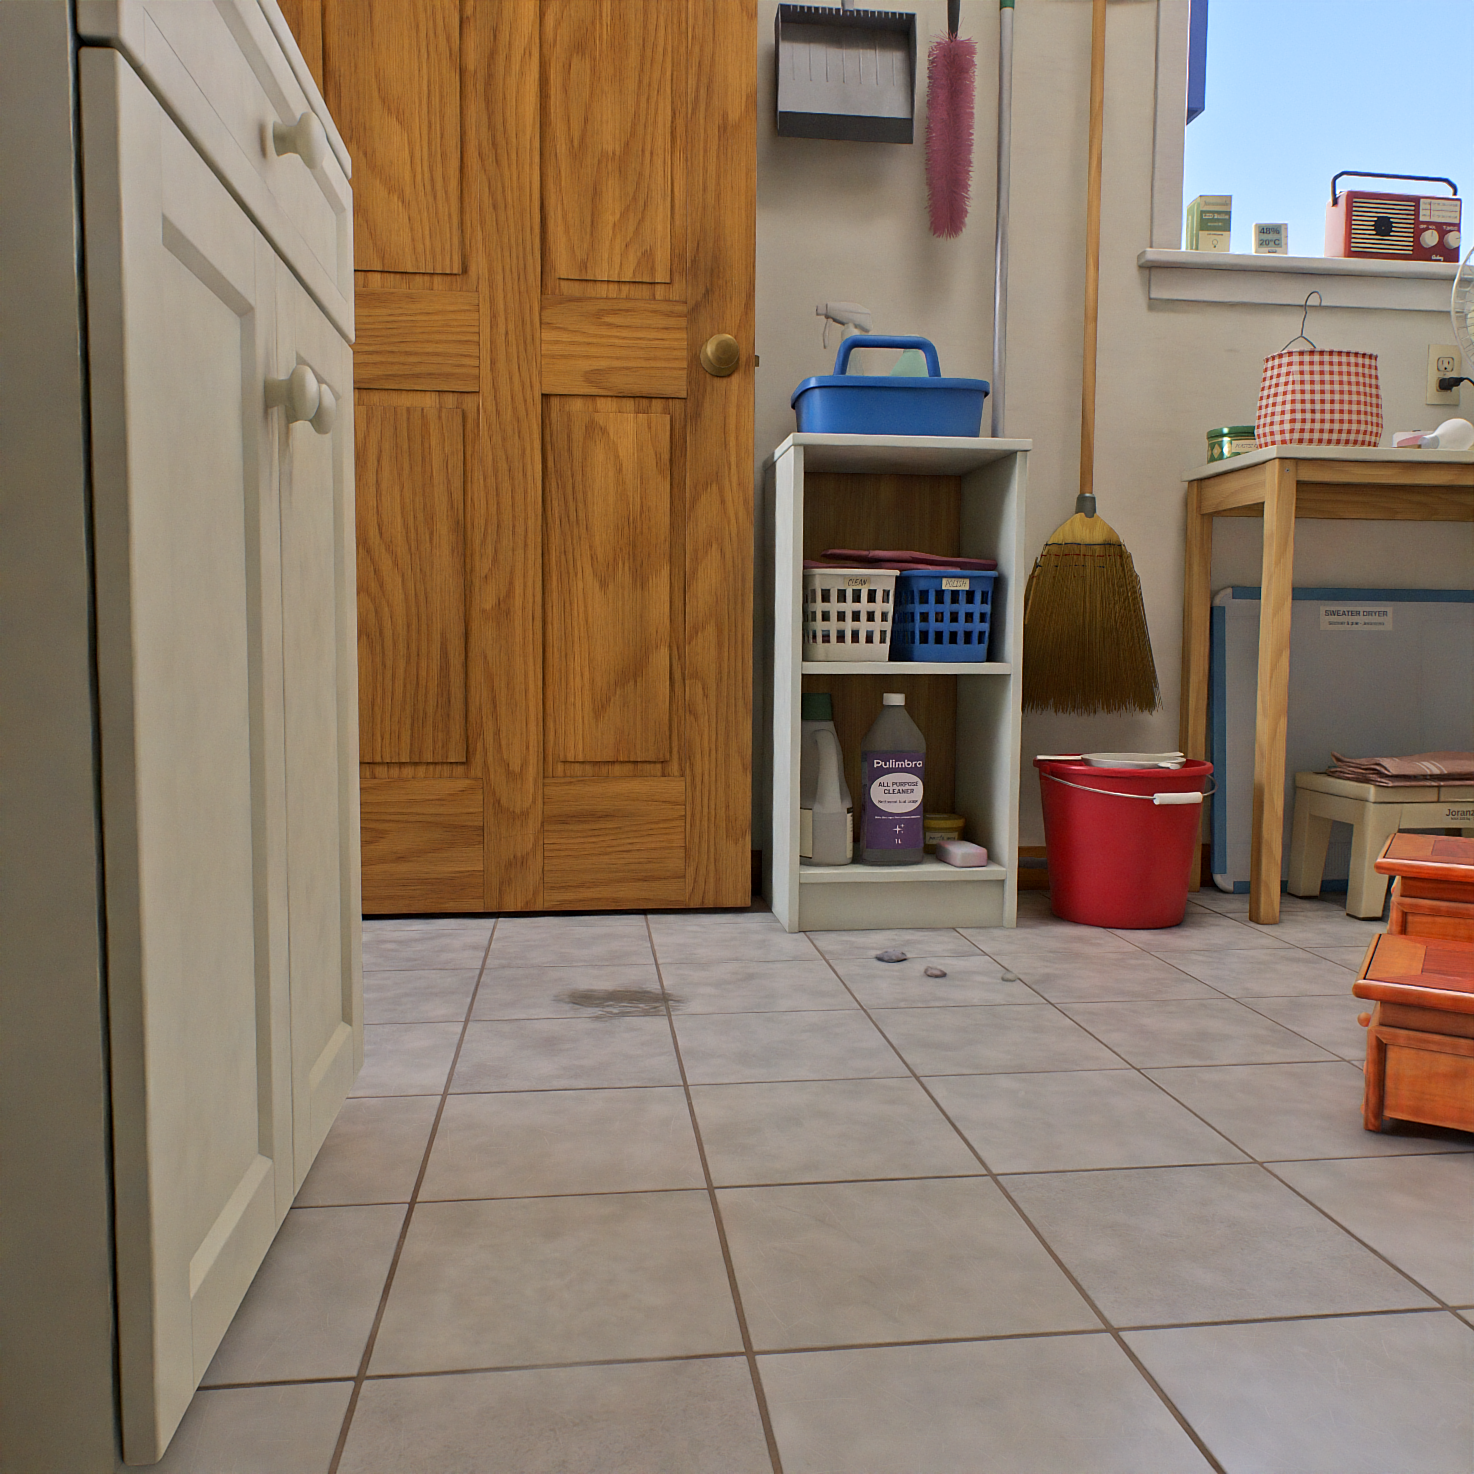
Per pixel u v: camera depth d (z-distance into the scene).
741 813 2.150
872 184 2.256
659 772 2.132
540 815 2.108
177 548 0.653
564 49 2.021
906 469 2.222
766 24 2.212
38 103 0.546
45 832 0.569
